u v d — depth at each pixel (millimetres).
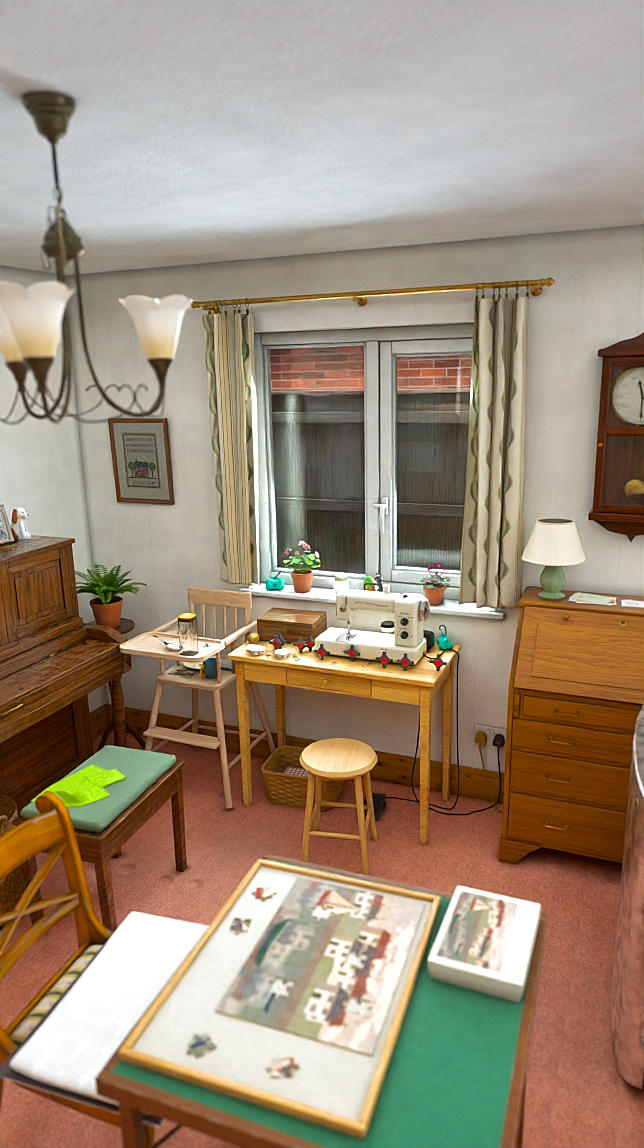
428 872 3055
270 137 1680
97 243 2920
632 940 2008
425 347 3325
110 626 3818
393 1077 1378
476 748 3536
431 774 3639
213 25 1143
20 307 1307
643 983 1998
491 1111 1311
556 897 2893
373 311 3243
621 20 1155
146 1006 1791
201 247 3057
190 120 1559
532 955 1659
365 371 3459
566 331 2972
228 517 3619
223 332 3425
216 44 1208
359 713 3733
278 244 3026
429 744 3133
